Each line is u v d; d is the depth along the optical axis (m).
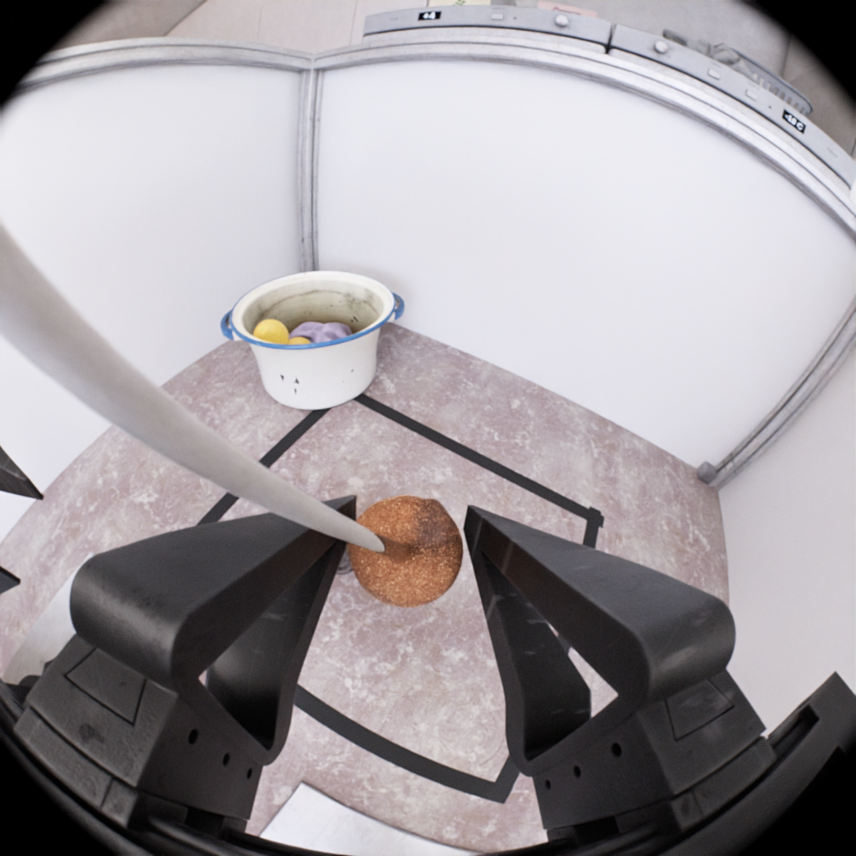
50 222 0.166
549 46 0.217
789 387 0.354
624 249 0.421
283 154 0.488
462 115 0.382
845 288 0.185
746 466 0.467
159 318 0.450
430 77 0.343
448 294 0.654
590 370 0.602
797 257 0.232
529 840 0.131
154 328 0.449
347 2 0.402
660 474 0.555
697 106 0.180
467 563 0.393
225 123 0.330
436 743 0.229
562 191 0.409
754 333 0.358
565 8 0.292
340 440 0.502
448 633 0.326
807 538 0.240
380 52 0.301
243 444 0.463
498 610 0.065
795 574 0.235
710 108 0.173
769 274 0.286
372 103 0.413
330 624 0.312
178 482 0.390
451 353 0.720
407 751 0.219
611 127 0.294
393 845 0.125
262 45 0.235
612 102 0.263
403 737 0.231
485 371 0.691
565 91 0.283
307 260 0.717
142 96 0.167
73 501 0.304
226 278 0.558
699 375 0.472
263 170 0.475
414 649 0.307
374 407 0.564
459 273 0.609
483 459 0.519
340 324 0.597
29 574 0.190
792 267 0.248
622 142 0.303
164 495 0.369
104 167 0.198
